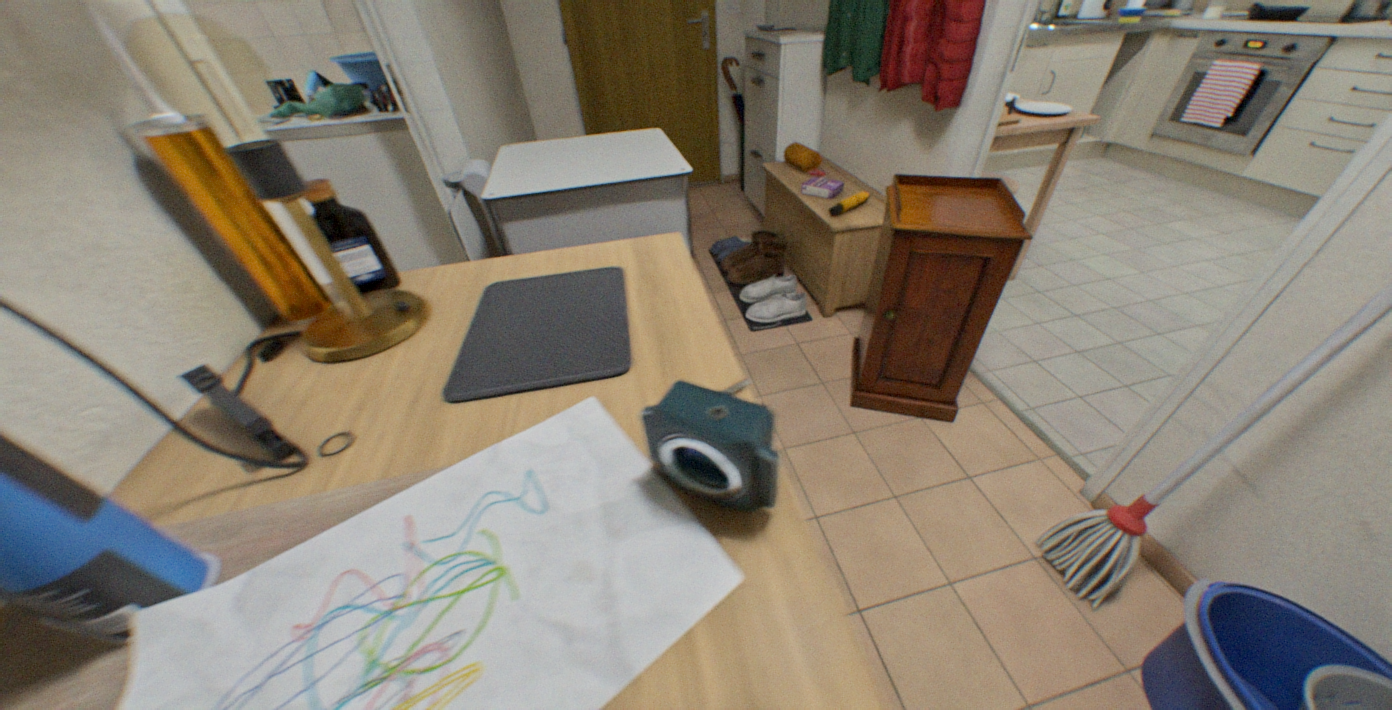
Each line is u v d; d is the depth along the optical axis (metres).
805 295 1.964
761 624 0.255
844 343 1.859
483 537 0.300
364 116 1.520
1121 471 1.156
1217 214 2.660
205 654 0.253
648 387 0.413
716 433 0.270
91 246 0.366
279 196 0.399
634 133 1.276
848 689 0.230
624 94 2.925
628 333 0.474
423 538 0.302
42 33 0.360
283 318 0.520
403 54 1.210
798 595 0.266
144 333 0.394
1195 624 0.804
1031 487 1.301
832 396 1.623
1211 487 0.971
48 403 0.323
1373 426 0.737
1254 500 0.904
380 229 1.675
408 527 0.309
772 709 0.225
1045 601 1.064
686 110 3.071
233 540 0.308
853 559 1.161
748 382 0.408
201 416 0.408
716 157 3.312
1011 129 1.651
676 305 0.519
